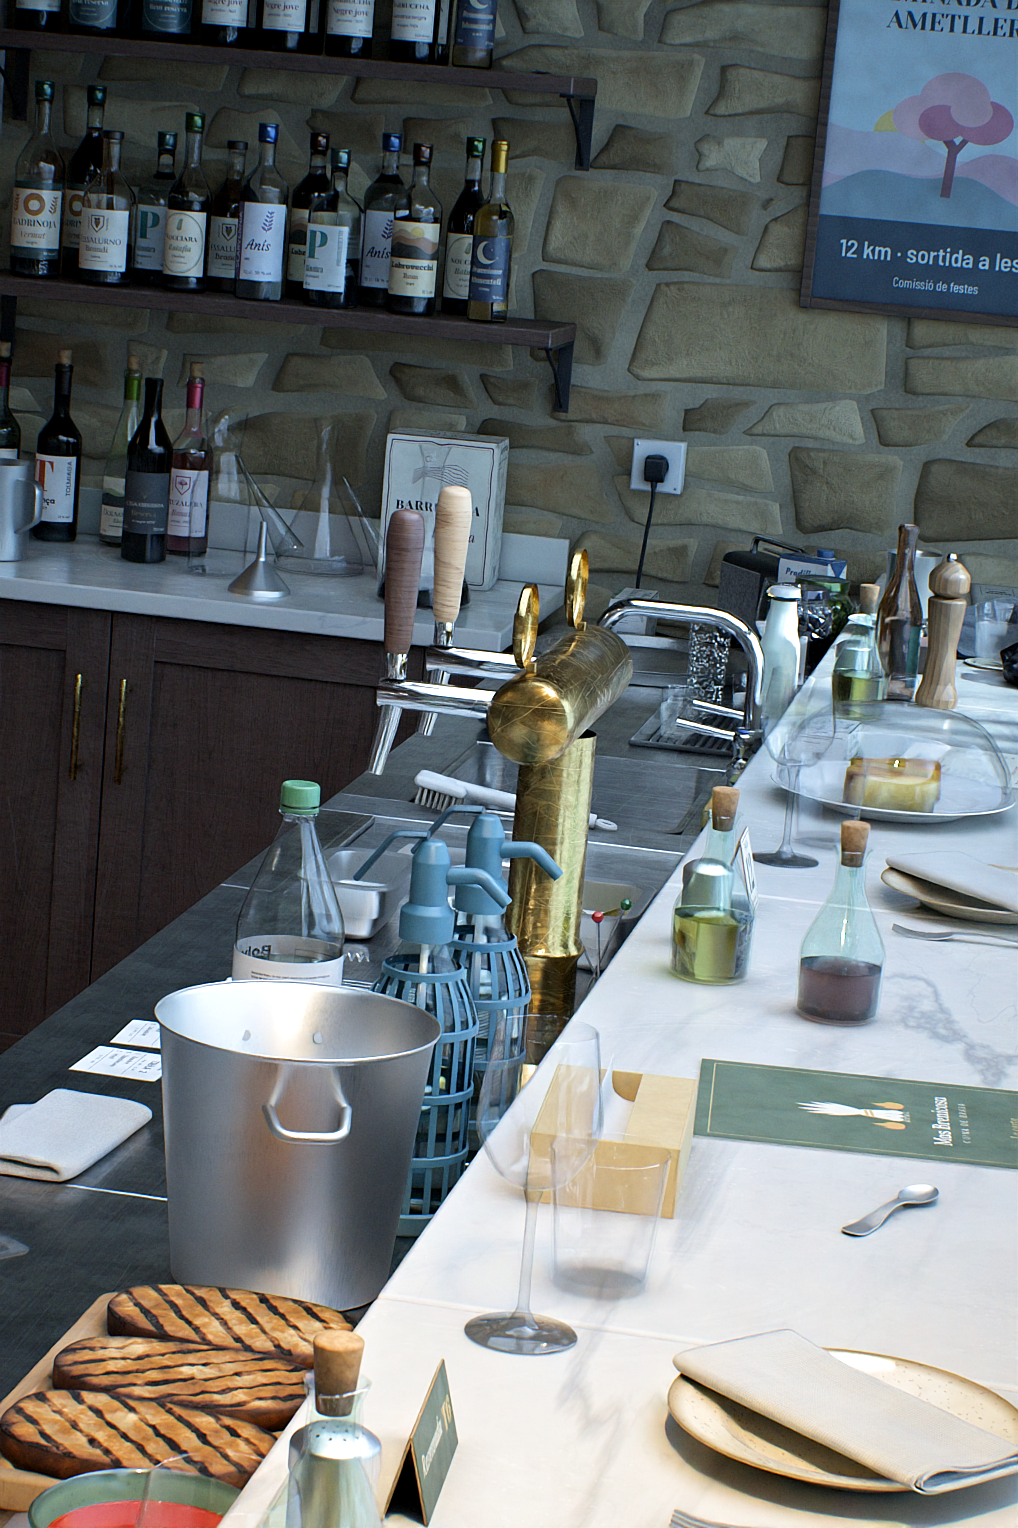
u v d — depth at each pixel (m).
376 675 5.390
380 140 5.816
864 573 5.782
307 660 5.408
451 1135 2.692
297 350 5.913
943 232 5.647
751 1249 2.333
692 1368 2.020
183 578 5.599
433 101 5.787
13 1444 2.147
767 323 5.742
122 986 3.340
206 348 5.943
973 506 5.730
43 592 5.452
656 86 5.708
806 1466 1.952
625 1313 2.191
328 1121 2.460
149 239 5.806
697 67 5.694
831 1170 2.520
